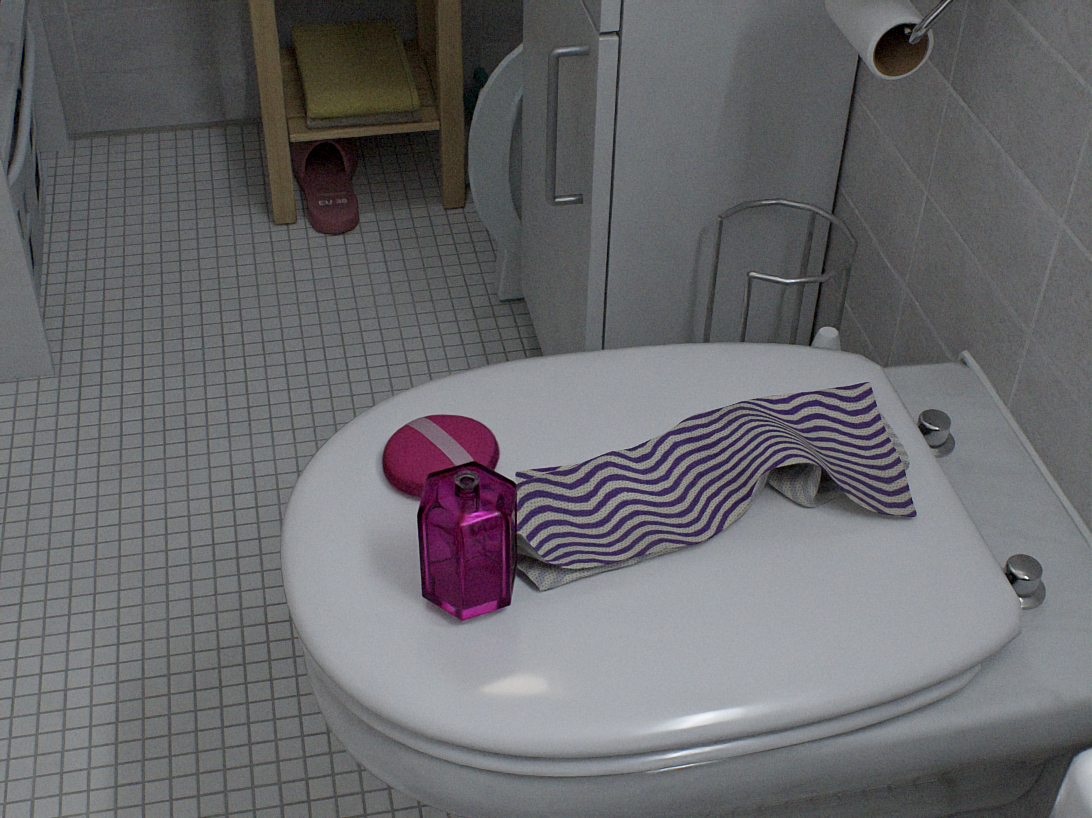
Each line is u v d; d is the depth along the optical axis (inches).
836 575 38.08
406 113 80.33
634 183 55.77
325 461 41.30
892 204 53.15
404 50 83.81
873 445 41.48
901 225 52.60
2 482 67.06
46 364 72.33
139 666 59.27
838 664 36.10
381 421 42.51
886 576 38.12
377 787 55.19
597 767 35.19
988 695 37.93
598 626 36.65
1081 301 41.35
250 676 59.00
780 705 35.34
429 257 81.05
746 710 35.19
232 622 61.09
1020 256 44.45
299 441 69.56
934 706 37.63
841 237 58.29
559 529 38.87
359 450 41.51
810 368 44.59
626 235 57.23
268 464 68.30
